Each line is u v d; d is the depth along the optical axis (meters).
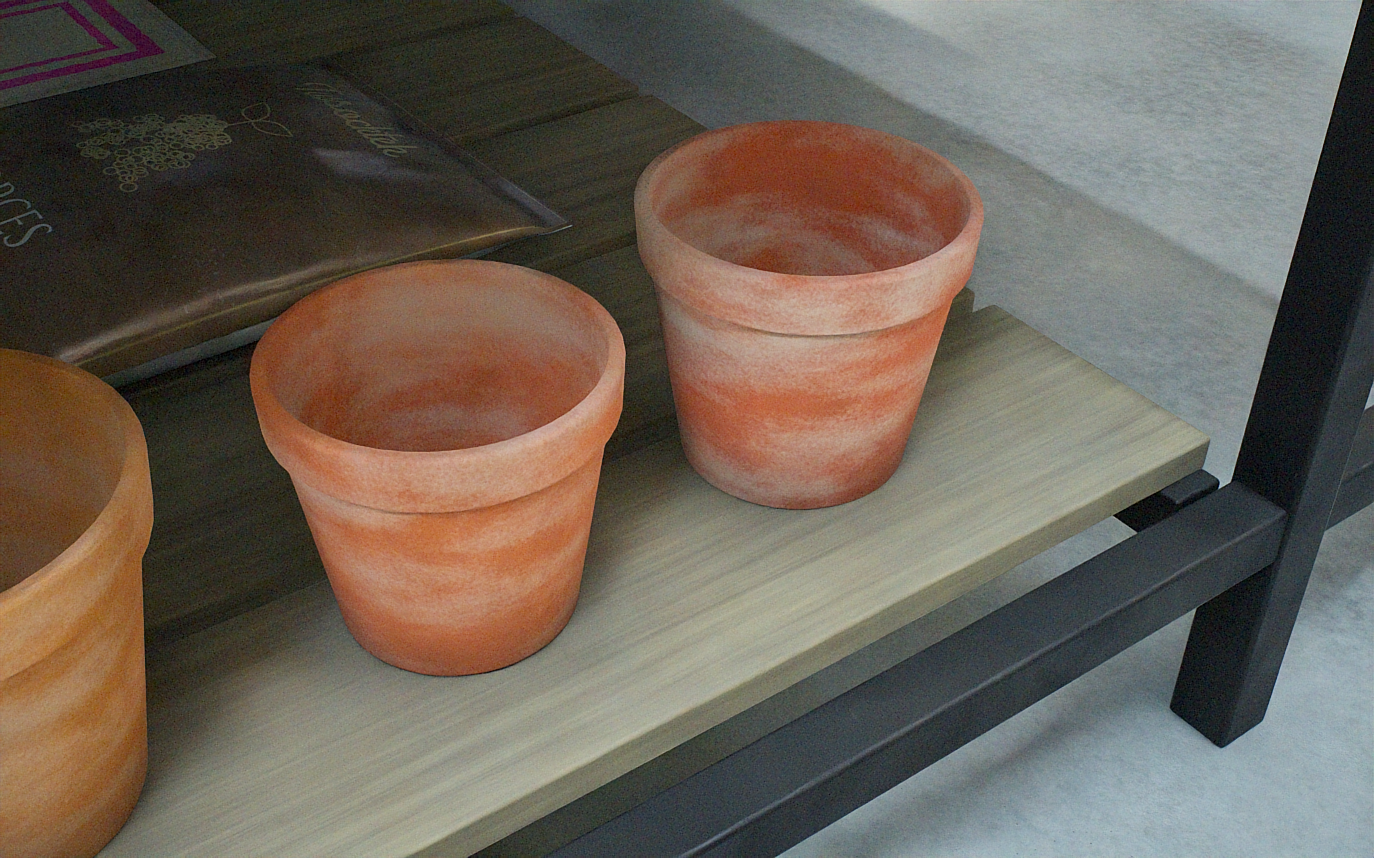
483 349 0.622
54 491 0.538
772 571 0.644
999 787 0.777
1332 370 0.667
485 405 0.633
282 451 0.532
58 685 0.462
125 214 0.739
